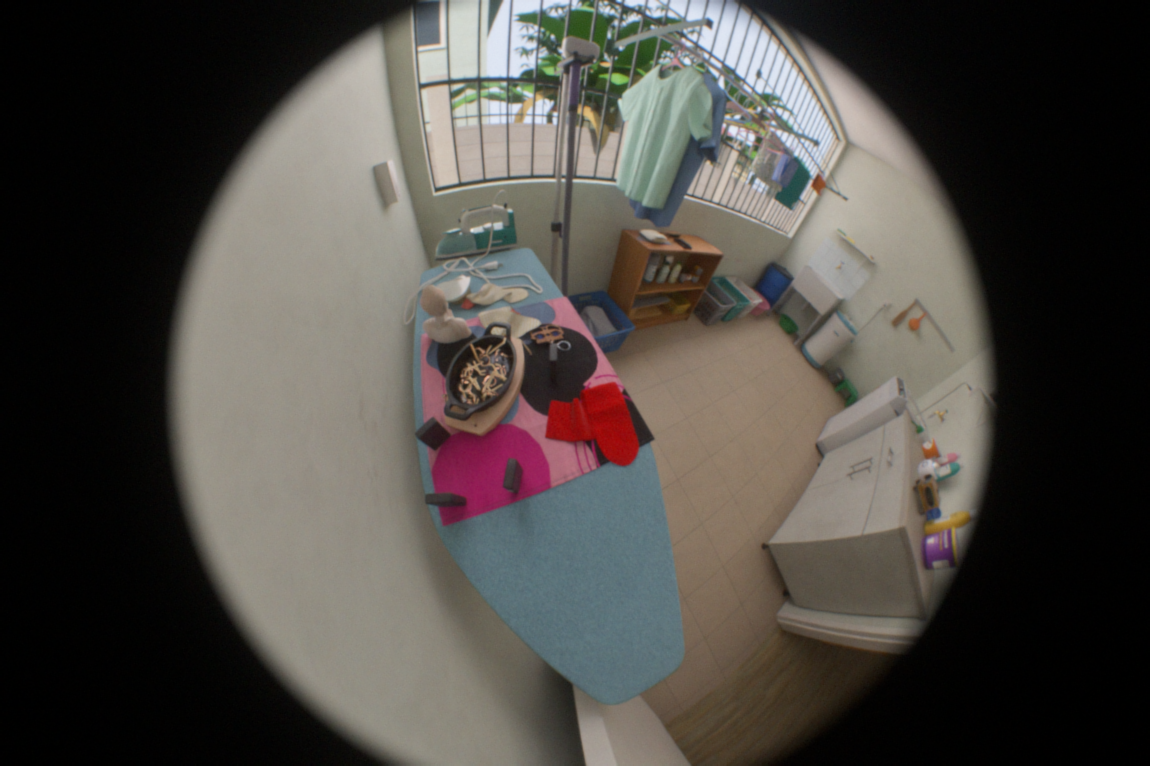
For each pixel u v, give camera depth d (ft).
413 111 1.125
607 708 0.597
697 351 5.749
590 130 6.489
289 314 0.390
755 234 5.412
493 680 0.638
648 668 0.575
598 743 0.314
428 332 1.292
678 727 1.278
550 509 0.952
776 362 6.197
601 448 1.126
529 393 1.248
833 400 5.818
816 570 1.938
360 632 0.277
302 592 0.192
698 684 1.789
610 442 1.146
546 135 6.213
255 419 0.236
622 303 5.043
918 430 1.632
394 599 0.496
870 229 3.124
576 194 3.114
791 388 5.660
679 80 1.116
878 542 1.088
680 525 3.420
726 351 5.972
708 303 5.927
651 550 0.891
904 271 2.548
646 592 0.784
